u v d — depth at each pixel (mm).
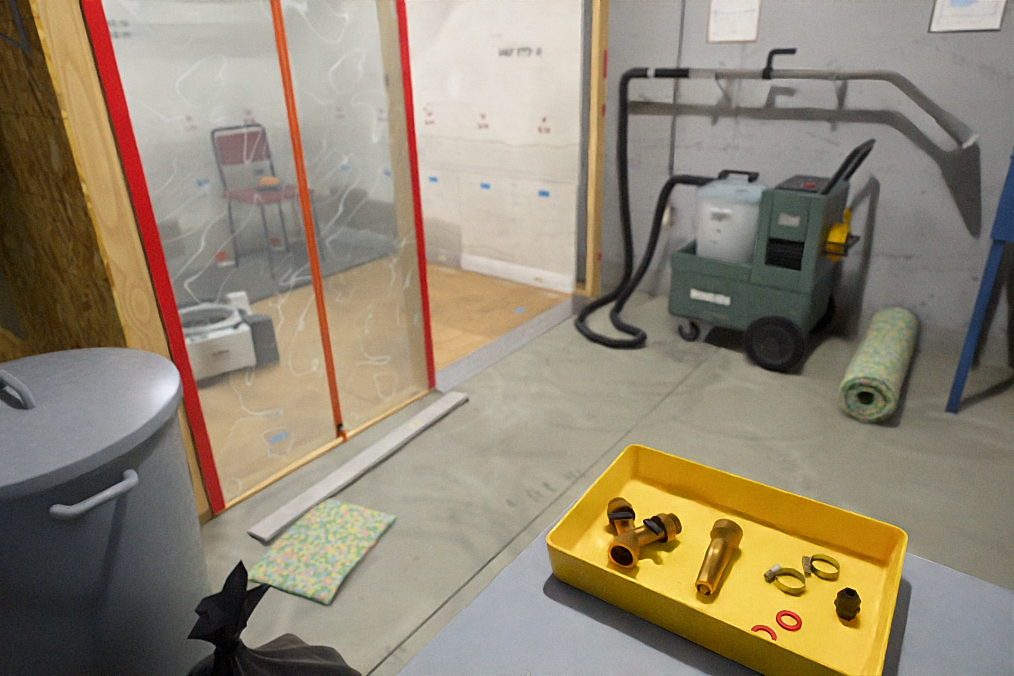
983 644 673
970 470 2146
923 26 2564
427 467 2246
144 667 1325
